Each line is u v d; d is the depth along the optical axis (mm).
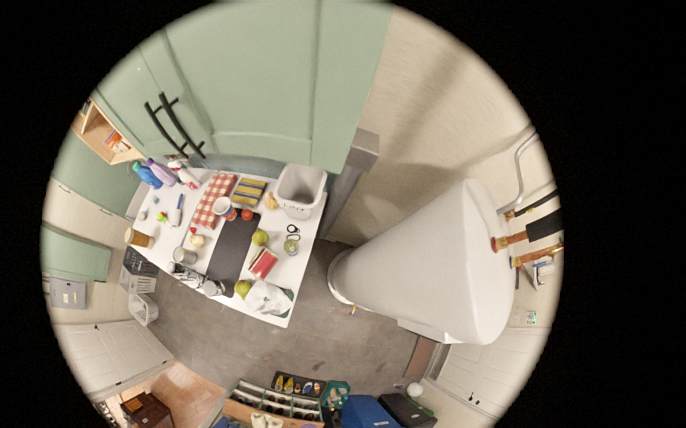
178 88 101
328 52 67
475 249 192
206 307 1530
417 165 447
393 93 234
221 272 656
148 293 1521
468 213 211
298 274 662
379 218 958
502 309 152
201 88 119
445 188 463
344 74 91
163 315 1468
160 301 1510
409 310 414
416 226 397
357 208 943
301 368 1399
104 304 764
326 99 132
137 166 525
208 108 165
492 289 168
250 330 1491
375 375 1355
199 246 653
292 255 665
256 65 94
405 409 829
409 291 394
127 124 138
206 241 690
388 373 1352
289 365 1406
